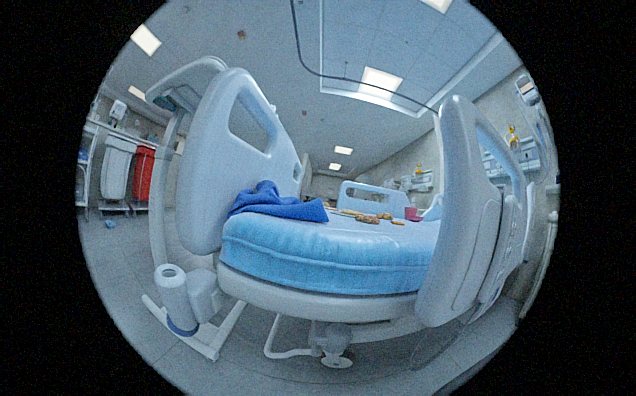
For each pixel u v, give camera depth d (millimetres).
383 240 178
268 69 1420
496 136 79
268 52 1096
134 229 457
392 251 156
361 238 177
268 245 155
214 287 152
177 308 71
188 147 128
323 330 272
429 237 218
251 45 932
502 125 409
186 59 815
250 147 281
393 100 1803
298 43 822
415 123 1995
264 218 190
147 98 123
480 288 62
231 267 159
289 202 308
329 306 137
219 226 209
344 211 526
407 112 1849
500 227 64
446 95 1042
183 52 638
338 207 1038
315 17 598
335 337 236
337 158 5328
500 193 73
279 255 146
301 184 5221
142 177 714
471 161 78
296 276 148
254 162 312
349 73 1504
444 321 64
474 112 81
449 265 79
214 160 175
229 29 581
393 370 152
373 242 169
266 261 152
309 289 145
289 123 3409
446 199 106
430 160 2008
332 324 288
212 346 151
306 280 148
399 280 145
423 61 834
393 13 382
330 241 163
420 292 101
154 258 174
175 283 84
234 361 160
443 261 88
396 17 418
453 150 97
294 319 516
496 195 73
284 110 2570
